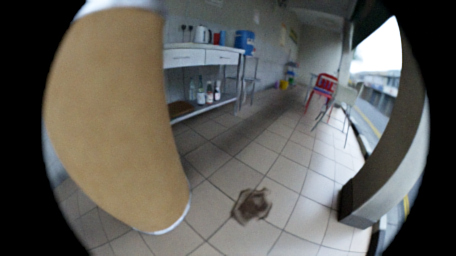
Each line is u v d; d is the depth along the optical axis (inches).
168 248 12.43
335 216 18.39
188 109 39.25
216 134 48.00
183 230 17.12
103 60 3.80
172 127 49.19
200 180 29.35
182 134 45.75
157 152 12.27
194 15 35.82
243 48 54.13
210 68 58.57
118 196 7.23
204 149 39.95
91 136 4.44
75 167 2.99
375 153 15.49
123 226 11.97
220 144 43.00
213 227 19.02
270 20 78.86
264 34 81.78
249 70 87.23
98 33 2.17
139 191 9.63
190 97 47.03
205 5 35.83
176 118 36.01
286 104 89.76
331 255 8.80
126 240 9.32
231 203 24.65
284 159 38.57
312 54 171.62
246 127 54.55
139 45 6.45
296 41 158.56
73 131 2.78
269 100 93.00
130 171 8.43
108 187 6.17
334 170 33.24
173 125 50.62
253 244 16.03
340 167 34.22
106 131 5.72
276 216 21.72
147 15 5.43
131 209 8.83
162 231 15.02
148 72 8.92
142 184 9.99
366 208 10.75
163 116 13.65
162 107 13.23
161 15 7.43
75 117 2.83
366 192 12.90
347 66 82.90
